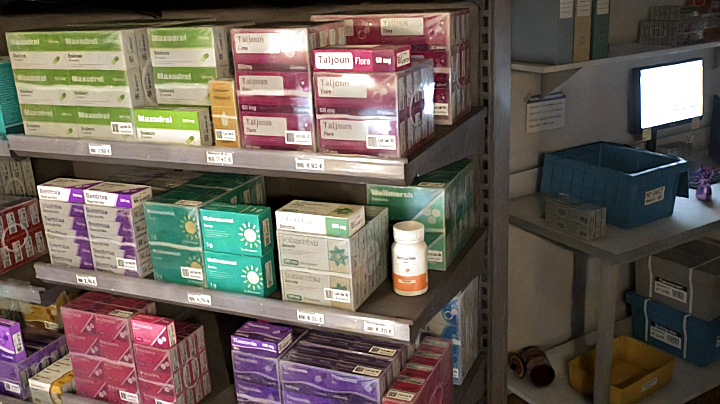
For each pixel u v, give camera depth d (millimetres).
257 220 942
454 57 995
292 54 844
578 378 2860
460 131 1004
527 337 3163
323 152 868
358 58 814
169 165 953
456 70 1008
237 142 914
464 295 1147
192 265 1011
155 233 1020
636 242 2374
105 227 1056
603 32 2579
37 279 1193
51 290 1156
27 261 1267
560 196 2548
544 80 2812
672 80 2991
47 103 1026
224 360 1286
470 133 1066
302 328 1084
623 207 2422
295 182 1316
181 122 939
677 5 2984
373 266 970
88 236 1076
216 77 937
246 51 868
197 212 978
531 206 2771
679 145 3187
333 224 896
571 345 3227
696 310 2961
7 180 1365
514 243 2979
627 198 2406
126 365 1129
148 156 958
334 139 856
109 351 1135
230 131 911
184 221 992
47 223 1103
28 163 1405
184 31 935
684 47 2833
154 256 1035
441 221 1012
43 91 1022
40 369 1294
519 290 3063
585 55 2559
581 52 2546
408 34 989
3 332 1235
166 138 957
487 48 1107
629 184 2396
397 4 1136
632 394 2745
